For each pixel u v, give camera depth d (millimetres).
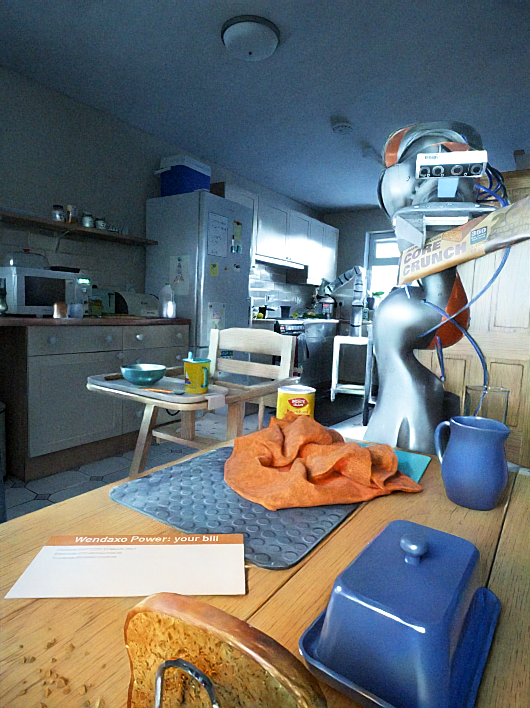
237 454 734
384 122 3085
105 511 537
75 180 2989
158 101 2913
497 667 323
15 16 2098
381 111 2919
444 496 626
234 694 181
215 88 2707
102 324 2590
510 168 3914
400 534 385
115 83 2698
